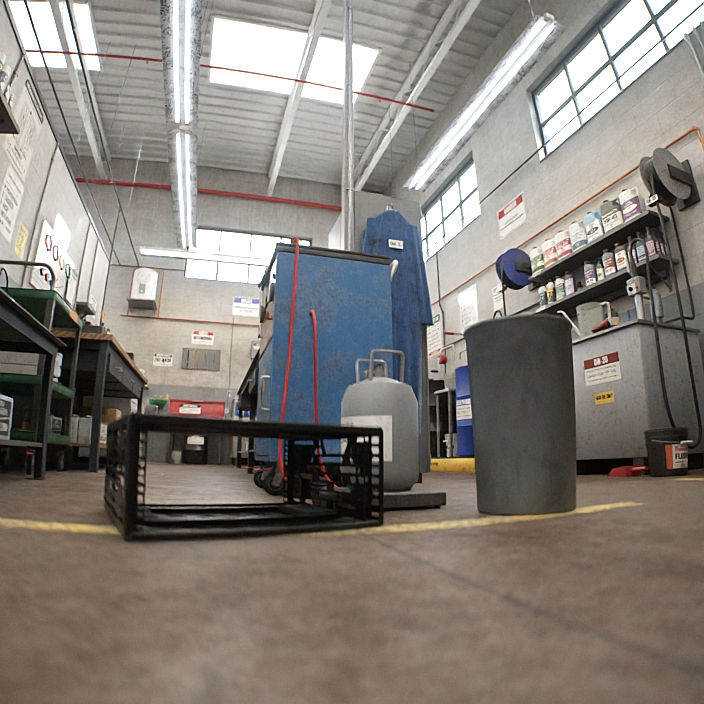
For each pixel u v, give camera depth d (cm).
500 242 501.9
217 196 792.4
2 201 237.2
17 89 226.8
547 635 32.1
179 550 65.1
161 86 593.6
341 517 107.3
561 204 404.0
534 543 70.3
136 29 489.2
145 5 455.7
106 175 740.7
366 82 602.8
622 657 26.3
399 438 131.5
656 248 279.7
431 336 657.6
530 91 455.2
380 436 98.7
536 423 107.4
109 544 64.8
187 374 716.2
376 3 467.5
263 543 74.6
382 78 591.4
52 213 324.3
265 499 154.3
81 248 414.1
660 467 205.9
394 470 128.9
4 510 85.0
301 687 25.4
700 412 245.8
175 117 345.1
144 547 65.1
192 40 268.7
